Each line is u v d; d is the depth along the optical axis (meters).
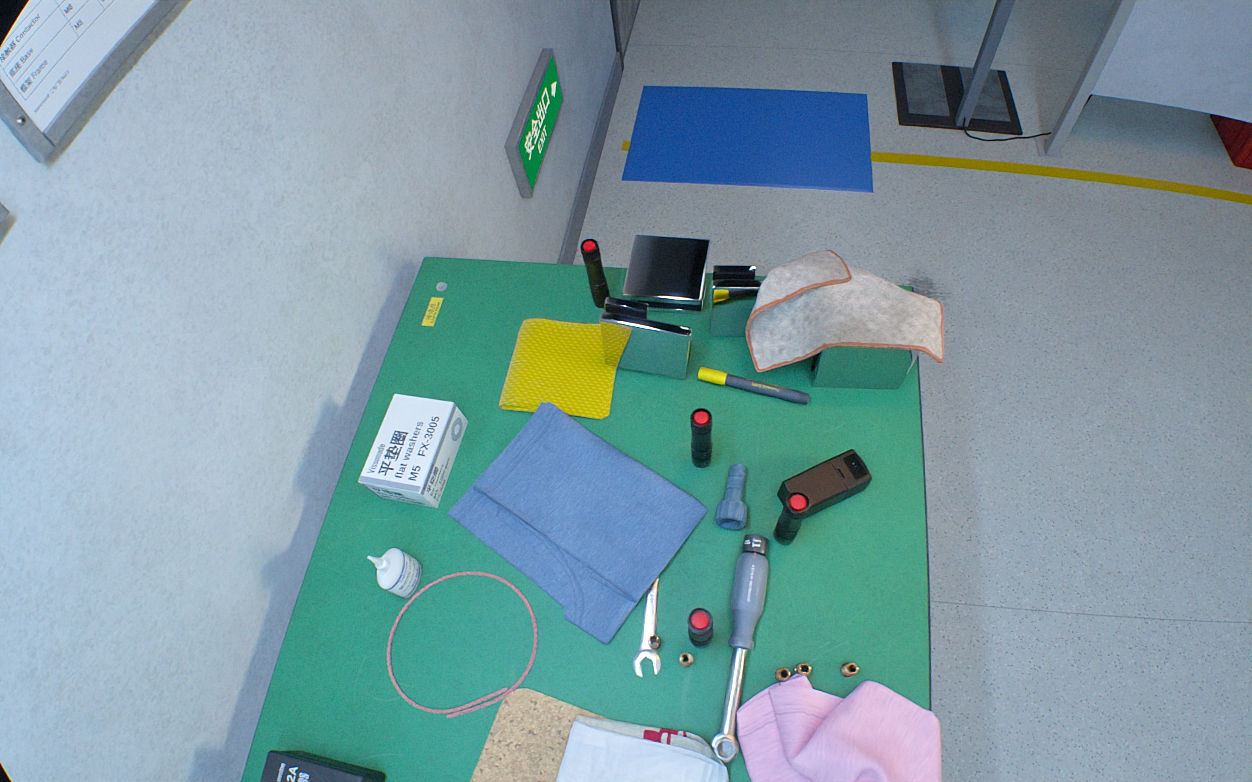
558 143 1.677
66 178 0.434
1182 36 1.489
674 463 0.759
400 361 0.864
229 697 0.665
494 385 0.832
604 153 2.108
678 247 0.870
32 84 0.379
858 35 2.317
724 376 0.791
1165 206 1.821
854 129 2.063
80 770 0.464
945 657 1.302
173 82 0.522
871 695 0.608
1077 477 1.454
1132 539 1.372
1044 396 1.560
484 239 1.267
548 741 0.624
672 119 2.156
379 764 0.628
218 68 0.571
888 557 0.685
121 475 0.518
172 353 0.565
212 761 0.636
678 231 1.917
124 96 0.474
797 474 0.696
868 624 0.655
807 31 2.350
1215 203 1.815
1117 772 1.153
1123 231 1.786
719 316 0.795
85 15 0.410
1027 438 1.513
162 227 0.537
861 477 0.687
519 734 0.629
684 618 0.674
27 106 0.380
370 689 0.665
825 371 0.752
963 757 1.207
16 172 0.389
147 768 0.545
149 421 0.545
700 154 2.062
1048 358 1.610
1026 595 1.342
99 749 0.489
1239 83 1.547
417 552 0.734
